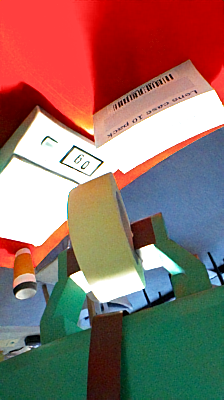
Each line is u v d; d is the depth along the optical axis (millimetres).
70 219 93
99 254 99
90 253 97
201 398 89
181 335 95
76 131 318
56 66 232
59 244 2017
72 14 211
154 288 3906
